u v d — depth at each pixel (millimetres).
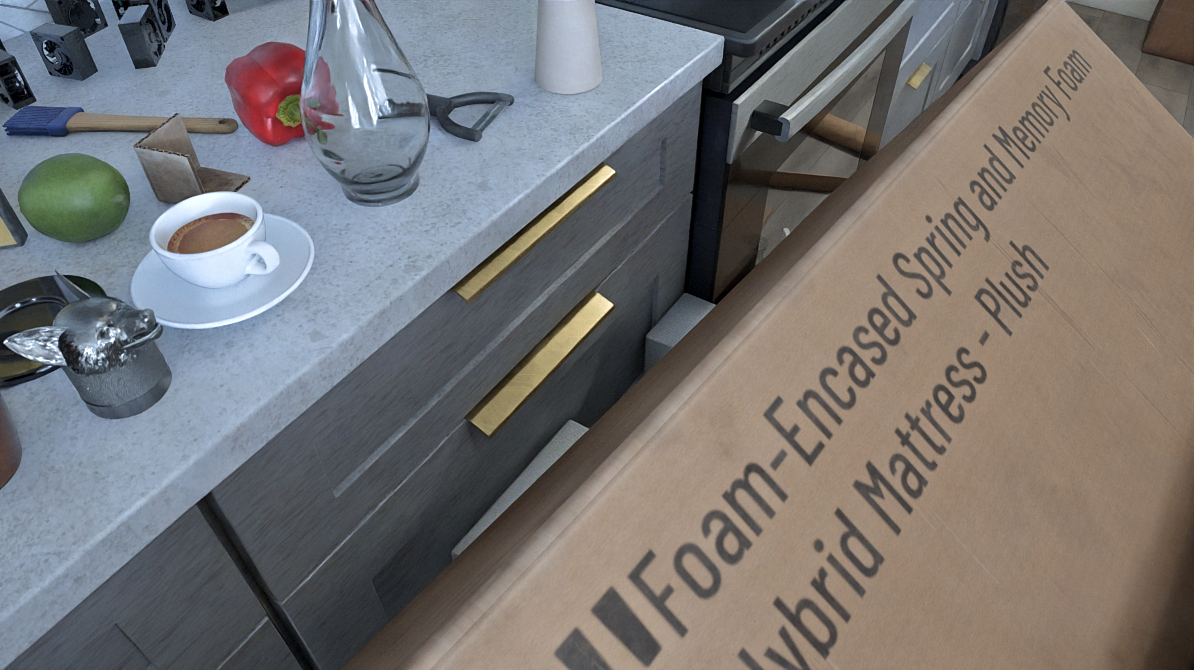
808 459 398
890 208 513
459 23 821
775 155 1029
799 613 359
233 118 686
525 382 728
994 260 541
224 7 841
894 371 452
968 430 459
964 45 2355
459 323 638
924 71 1827
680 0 861
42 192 517
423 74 740
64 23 789
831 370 431
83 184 525
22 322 498
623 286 870
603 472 349
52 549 385
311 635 618
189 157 549
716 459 375
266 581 546
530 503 555
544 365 744
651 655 323
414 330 580
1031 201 592
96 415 445
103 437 436
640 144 771
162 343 488
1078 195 626
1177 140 762
